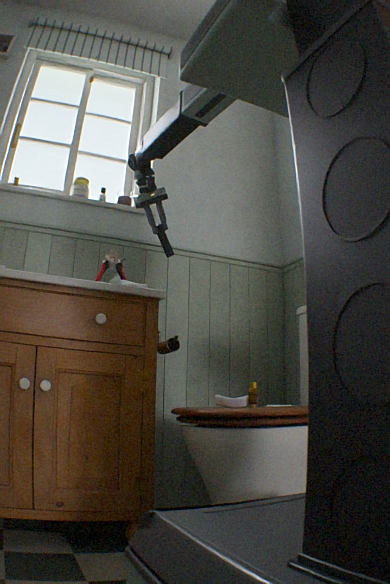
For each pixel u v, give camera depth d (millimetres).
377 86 380
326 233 444
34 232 1528
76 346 1149
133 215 1737
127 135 2008
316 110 478
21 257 1485
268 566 388
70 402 1105
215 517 610
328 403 402
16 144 1698
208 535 514
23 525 1137
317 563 353
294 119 521
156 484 1484
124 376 1187
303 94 506
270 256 1985
